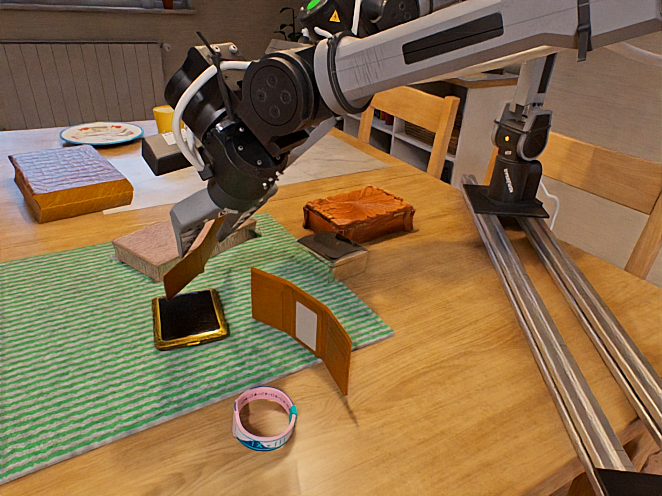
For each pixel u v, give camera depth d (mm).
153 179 1059
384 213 846
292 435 488
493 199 946
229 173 422
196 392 527
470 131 2257
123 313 641
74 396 515
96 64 3141
